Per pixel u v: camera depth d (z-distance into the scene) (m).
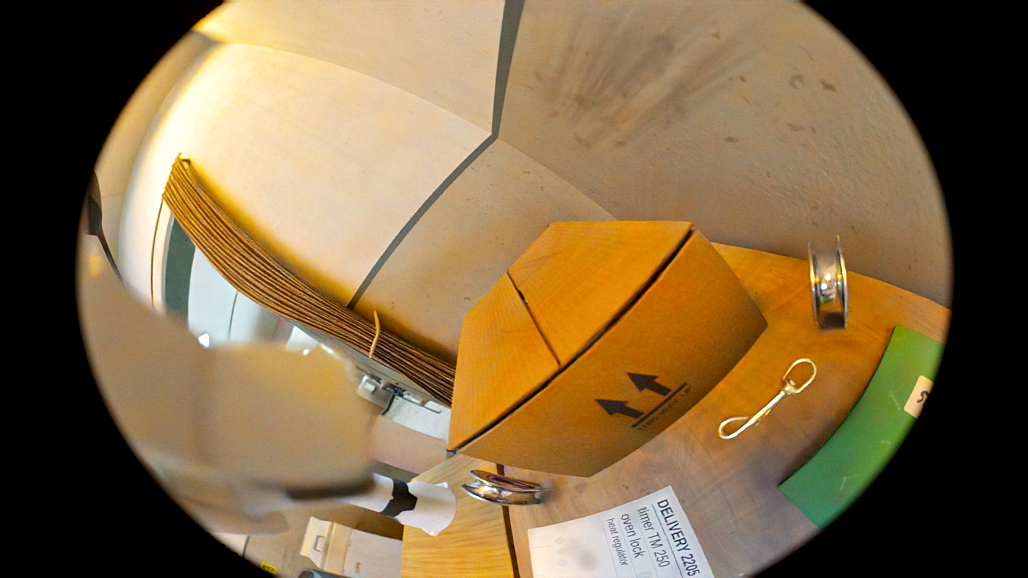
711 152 0.169
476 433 0.154
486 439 0.156
